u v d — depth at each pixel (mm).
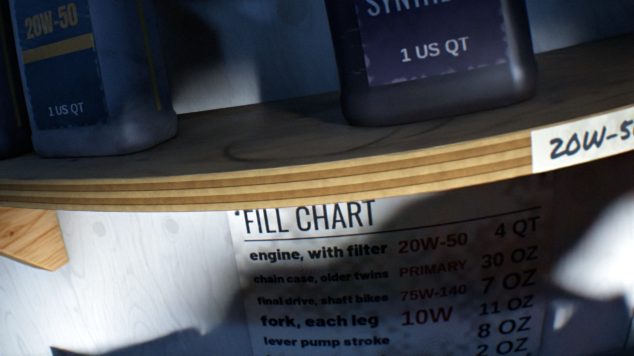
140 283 459
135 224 455
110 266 475
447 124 172
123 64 260
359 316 353
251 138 243
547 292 278
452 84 177
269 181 175
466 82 174
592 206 262
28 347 563
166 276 444
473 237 308
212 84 408
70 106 274
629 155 246
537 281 280
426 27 182
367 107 197
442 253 320
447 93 179
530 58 164
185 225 429
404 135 174
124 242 463
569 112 131
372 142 176
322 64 364
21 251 436
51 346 539
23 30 291
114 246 470
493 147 137
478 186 307
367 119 198
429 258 325
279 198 174
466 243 311
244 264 400
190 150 243
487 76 169
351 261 356
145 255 453
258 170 178
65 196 222
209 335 427
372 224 347
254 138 241
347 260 357
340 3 202
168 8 422
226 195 184
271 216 386
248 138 244
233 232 403
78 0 264
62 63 275
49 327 535
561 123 125
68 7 269
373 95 195
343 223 358
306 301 375
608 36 255
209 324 426
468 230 310
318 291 370
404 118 189
